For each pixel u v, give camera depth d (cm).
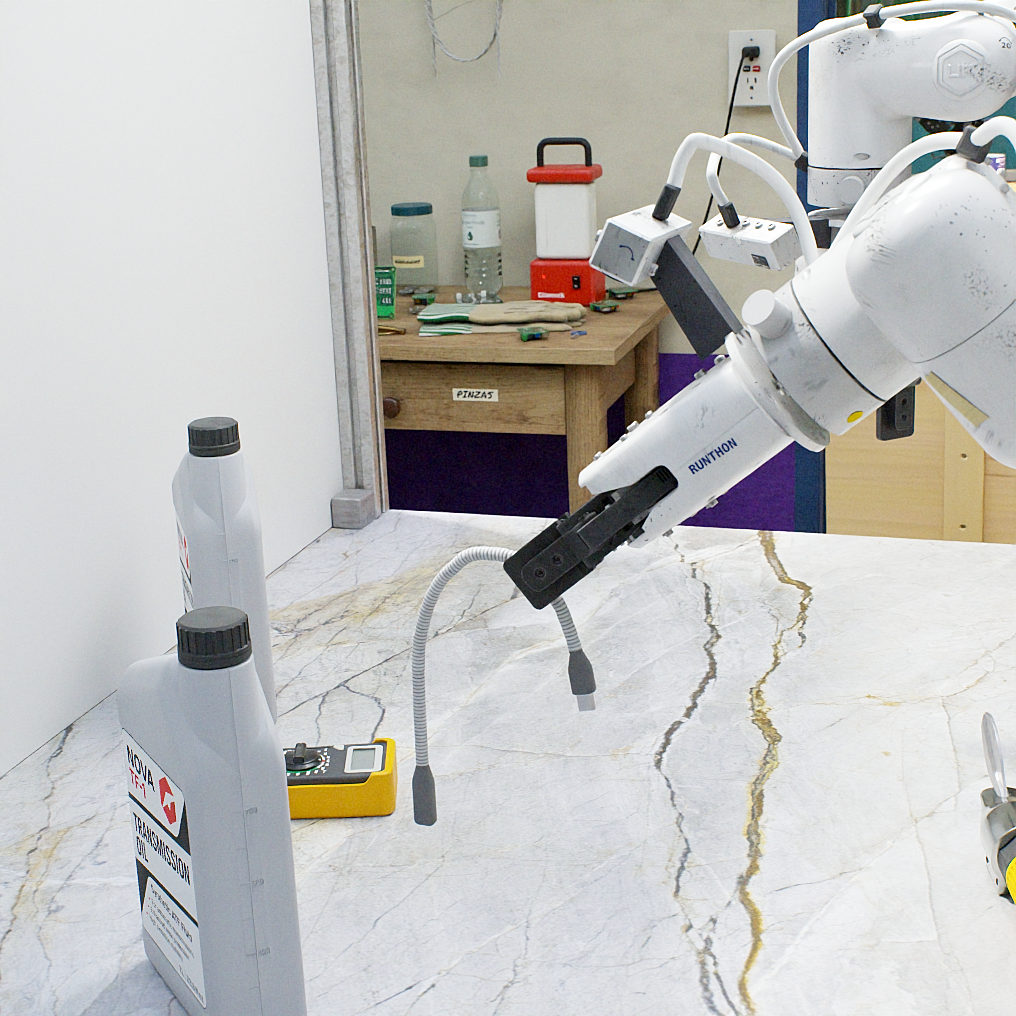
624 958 114.1
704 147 88.8
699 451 85.9
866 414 87.0
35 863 129.6
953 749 141.8
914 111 127.4
